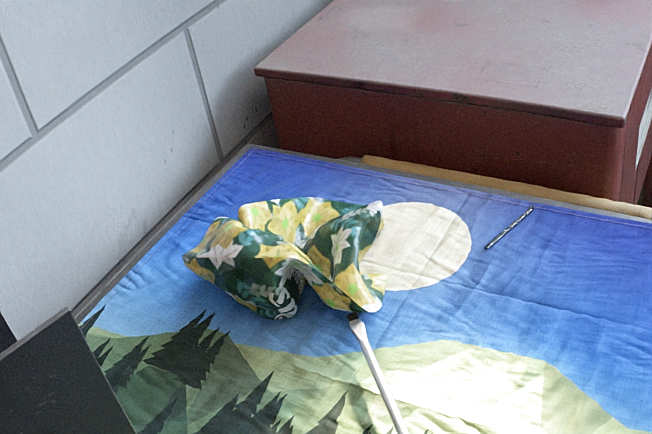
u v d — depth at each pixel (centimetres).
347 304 63.1
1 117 67.0
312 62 92.9
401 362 61.7
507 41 89.7
